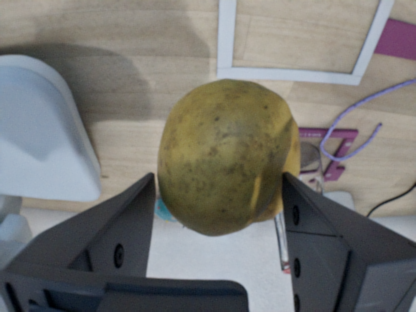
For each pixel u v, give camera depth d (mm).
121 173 469
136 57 278
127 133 381
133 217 105
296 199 111
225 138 102
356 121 354
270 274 575
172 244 599
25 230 397
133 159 434
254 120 104
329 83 302
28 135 260
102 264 78
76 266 65
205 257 588
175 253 589
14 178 335
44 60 273
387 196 549
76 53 270
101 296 56
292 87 310
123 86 311
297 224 109
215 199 107
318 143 396
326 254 80
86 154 312
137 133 381
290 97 323
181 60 283
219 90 111
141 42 263
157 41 263
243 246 606
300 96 321
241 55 277
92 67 286
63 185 347
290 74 291
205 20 244
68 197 376
